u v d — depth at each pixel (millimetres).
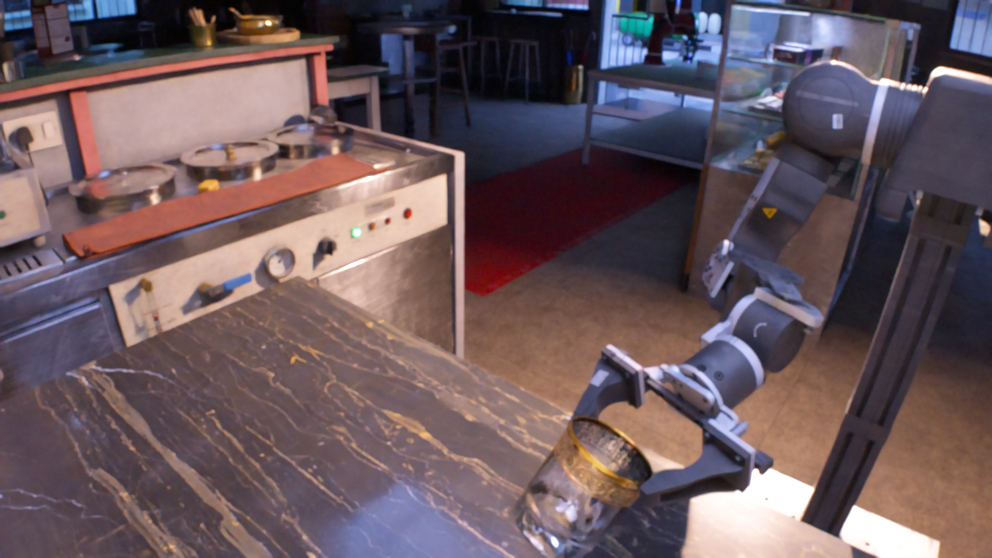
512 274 2838
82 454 633
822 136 610
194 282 1150
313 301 975
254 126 1770
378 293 1569
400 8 6796
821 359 2250
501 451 679
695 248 2607
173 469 627
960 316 2572
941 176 545
